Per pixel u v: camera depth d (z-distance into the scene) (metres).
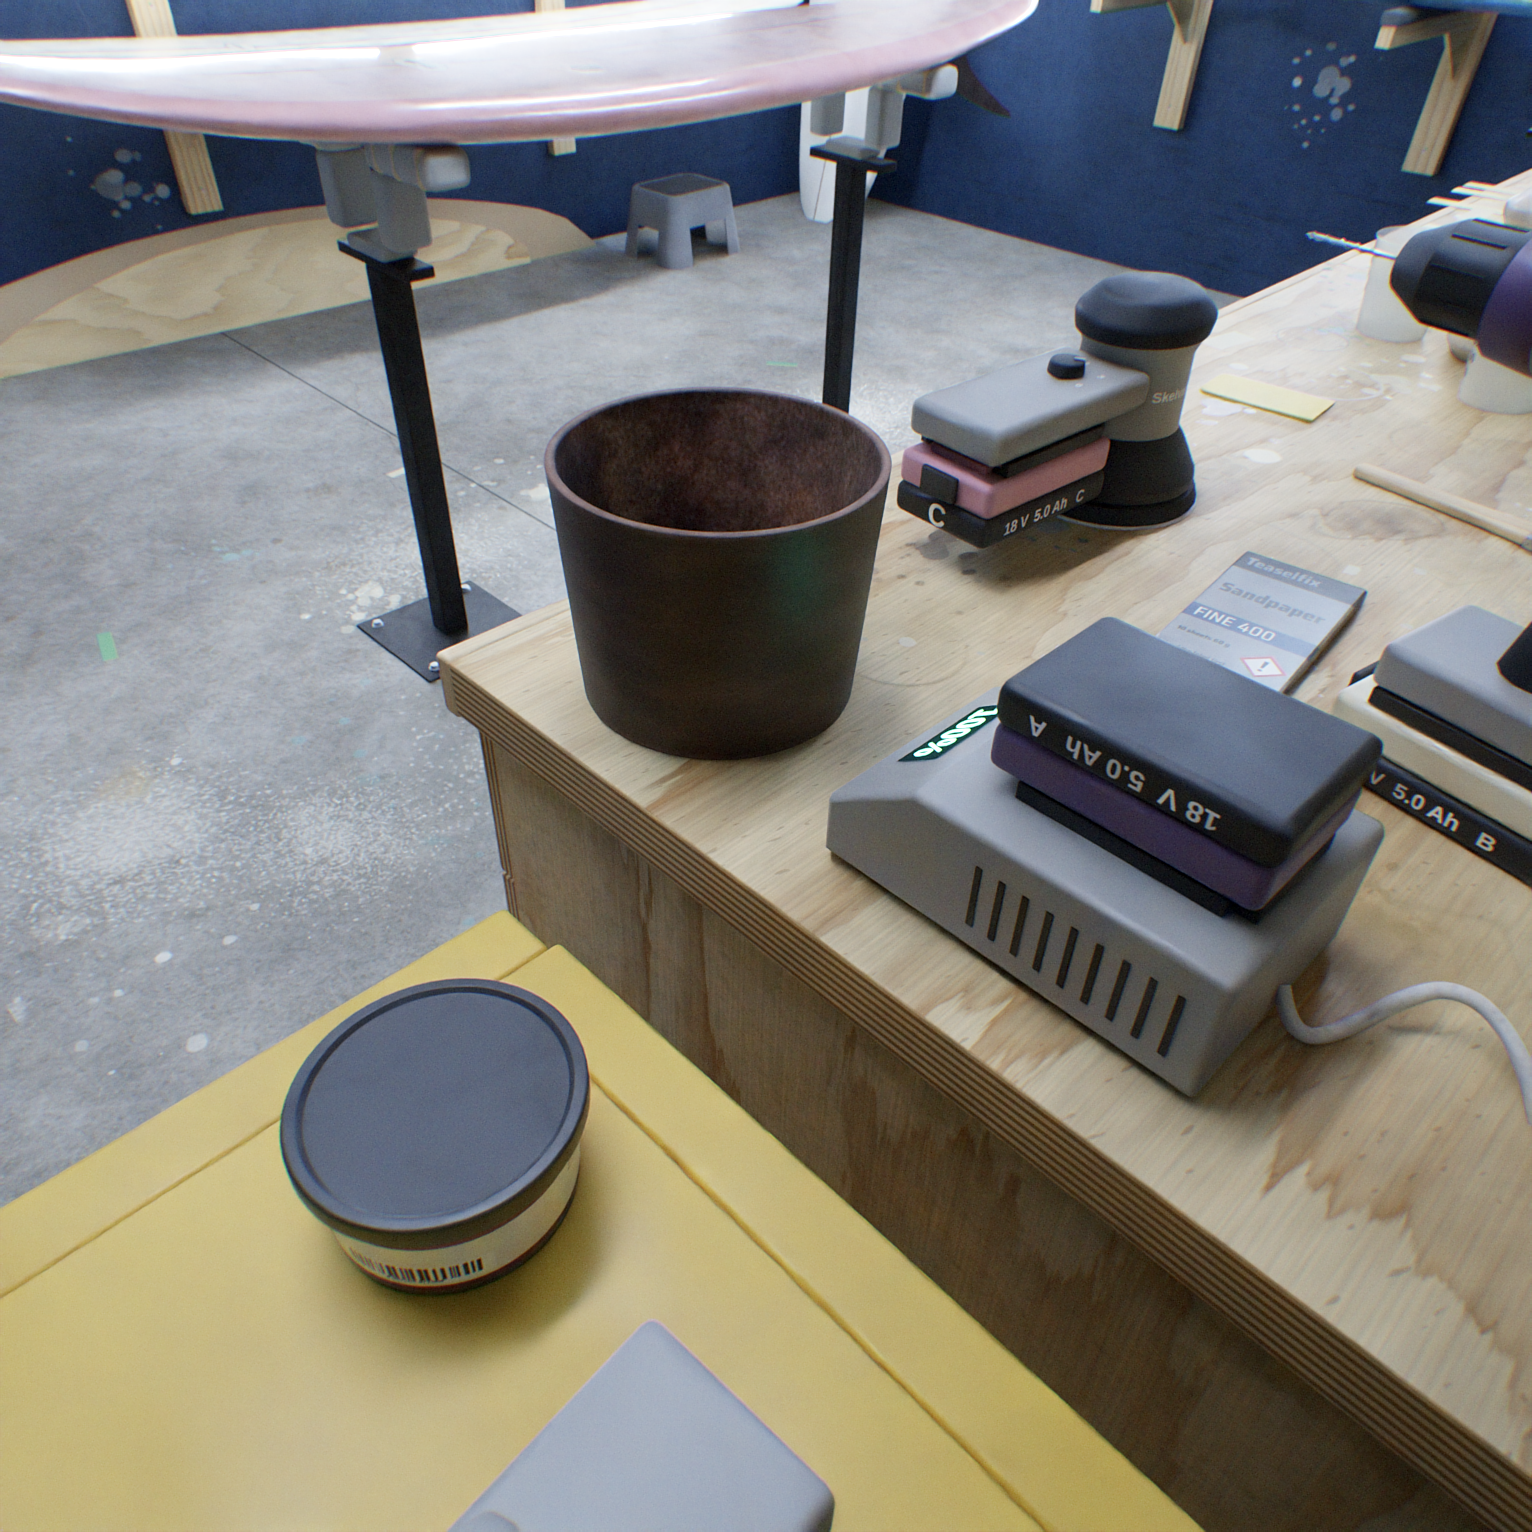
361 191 1.848
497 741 0.644
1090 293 0.752
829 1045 0.548
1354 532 0.792
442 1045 0.431
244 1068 0.489
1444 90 3.362
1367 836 0.457
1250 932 0.415
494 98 1.646
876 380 3.374
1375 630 0.697
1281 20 3.600
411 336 1.932
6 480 2.722
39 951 1.645
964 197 4.602
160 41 2.961
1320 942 0.478
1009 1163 0.483
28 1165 1.395
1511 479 0.860
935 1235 0.554
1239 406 0.955
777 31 2.160
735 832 0.544
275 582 2.419
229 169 3.395
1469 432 0.924
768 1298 0.416
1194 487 0.815
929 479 0.704
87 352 3.276
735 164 4.659
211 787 1.921
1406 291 0.506
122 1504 0.364
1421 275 0.495
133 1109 1.455
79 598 2.348
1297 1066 0.452
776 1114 0.620
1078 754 0.429
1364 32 3.467
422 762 1.985
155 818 1.860
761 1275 0.422
